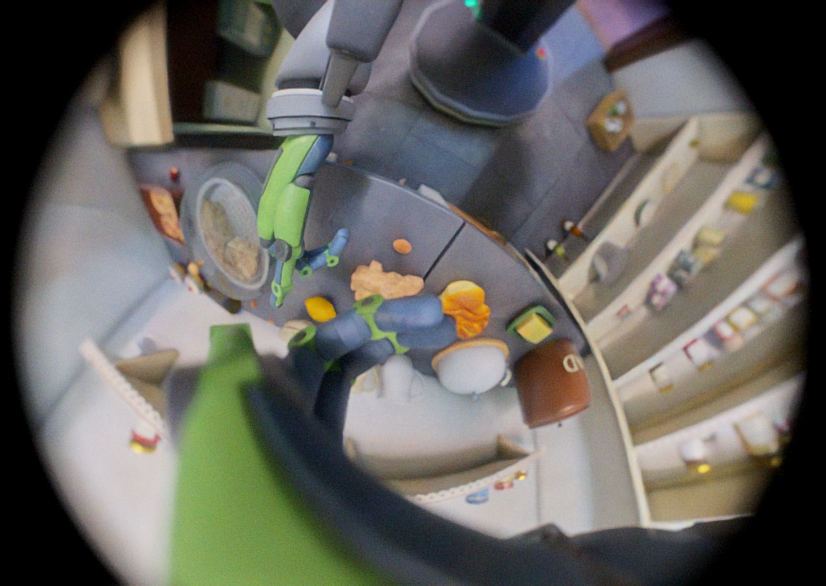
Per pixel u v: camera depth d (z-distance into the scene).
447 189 0.781
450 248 0.242
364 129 0.501
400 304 0.059
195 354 0.201
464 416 0.573
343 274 0.287
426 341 0.068
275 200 0.072
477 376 0.382
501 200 0.775
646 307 0.244
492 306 0.327
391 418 0.460
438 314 0.056
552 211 0.726
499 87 0.173
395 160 0.662
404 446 0.410
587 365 0.528
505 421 0.633
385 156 0.642
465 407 0.604
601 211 0.499
